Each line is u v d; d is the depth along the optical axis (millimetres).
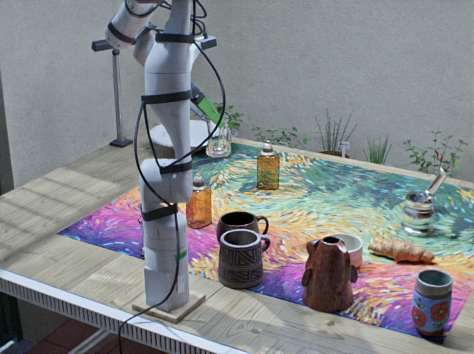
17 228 2065
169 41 1498
